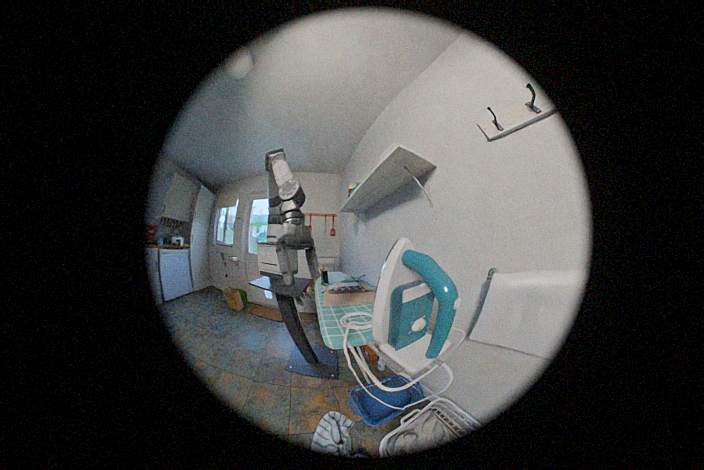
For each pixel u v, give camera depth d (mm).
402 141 577
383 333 180
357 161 1333
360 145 1280
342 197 1907
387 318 188
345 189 1760
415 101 353
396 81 285
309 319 1340
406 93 379
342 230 1794
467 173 268
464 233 309
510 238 129
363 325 280
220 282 609
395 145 327
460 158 277
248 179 1260
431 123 340
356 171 1338
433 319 360
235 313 430
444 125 277
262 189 1446
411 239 559
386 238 754
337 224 2000
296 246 270
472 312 204
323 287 642
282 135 802
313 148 1285
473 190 260
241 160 713
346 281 816
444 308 114
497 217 180
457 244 335
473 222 274
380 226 823
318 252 1822
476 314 184
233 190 1040
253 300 1129
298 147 1165
